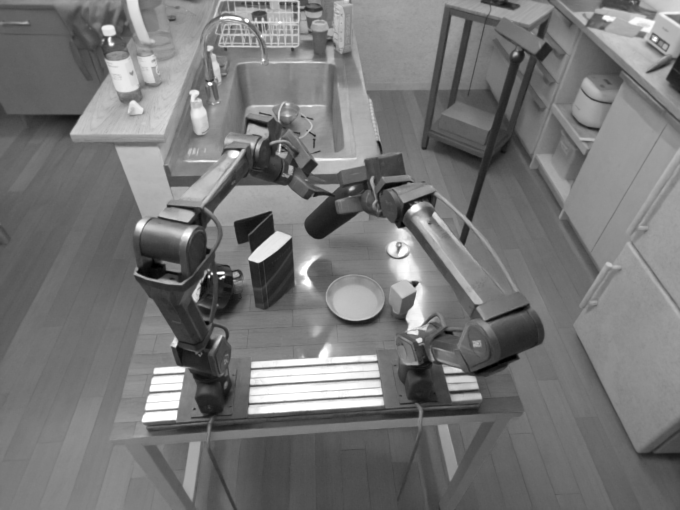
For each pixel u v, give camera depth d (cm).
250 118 90.0
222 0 211.3
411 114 337.4
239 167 80.1
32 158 288.7
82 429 171.6
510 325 60.3
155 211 149.0
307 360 101.4
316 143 188.3
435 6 321.5
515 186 279.8
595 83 232.1
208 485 158.9
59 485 158.4
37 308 209.3
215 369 83.3
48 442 168.3
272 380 97.9
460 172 288.7
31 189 267.7
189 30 179.2
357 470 163.3
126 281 221.3
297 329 111.9
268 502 155.6
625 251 167.9
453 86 299.3
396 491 158.8
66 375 186.6
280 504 155.3
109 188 270.0
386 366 100.1
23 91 288.6
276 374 98.9
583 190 232.6
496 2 240.6
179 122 153.4
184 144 151.6
